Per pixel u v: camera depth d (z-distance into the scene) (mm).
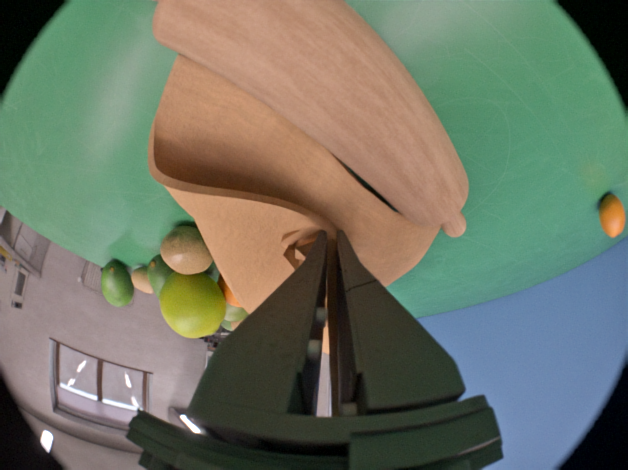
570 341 259
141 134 100
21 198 124
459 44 56
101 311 1732
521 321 406
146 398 1885
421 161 69
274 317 55
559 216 146
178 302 178
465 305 516
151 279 217
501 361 402
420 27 55
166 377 2035
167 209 167
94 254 280
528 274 315
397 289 344
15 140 53
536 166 102
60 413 700
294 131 91
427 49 63
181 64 65
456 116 89
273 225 103
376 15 54
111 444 1009
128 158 114
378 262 121
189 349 2414
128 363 1756
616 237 163
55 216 171
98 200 151
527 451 176
